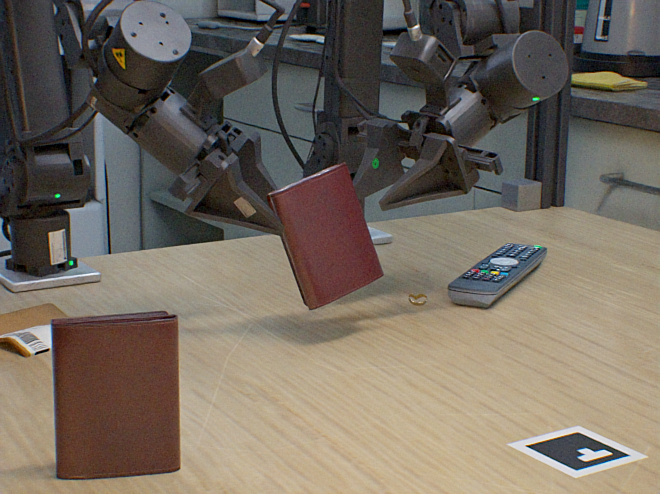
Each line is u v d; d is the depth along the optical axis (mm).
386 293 1350
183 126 1131
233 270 1431
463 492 877
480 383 1088
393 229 1636
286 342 1187
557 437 974
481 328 1237
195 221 3318
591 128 1852
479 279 1329
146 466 895
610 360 1151
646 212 1780
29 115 1320
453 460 930
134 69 1087
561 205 1783
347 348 1173
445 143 1182
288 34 2786
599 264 1481
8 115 1309
